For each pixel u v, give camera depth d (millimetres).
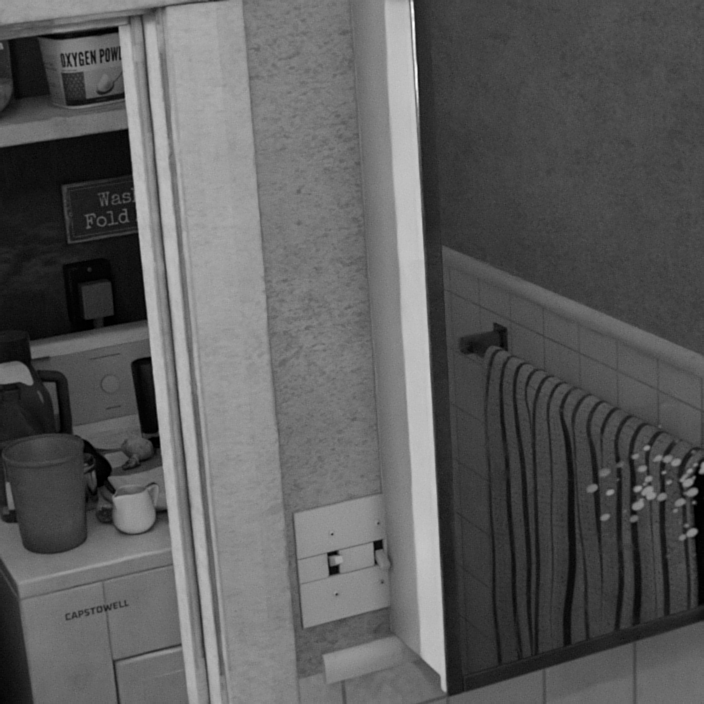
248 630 1497
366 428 1513
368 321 1488
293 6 1392
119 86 3080
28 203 3293
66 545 2634
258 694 1516
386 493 1521
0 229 3282
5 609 2686
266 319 1429
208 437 1441
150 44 1372
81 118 2998
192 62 1355
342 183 1447
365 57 1399
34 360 3083
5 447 2650
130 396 3188
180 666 2681
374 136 1410
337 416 1498
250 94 1395
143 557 2612
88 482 2775
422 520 1457
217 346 1422
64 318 3377
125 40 1397
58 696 2608
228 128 1376
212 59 1358
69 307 3349
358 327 1486
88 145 3315
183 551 1509
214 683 1532
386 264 1433
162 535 2676
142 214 1439
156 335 1463
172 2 1340
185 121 1366
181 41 1349
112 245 3383
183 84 1358
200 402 1433
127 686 2650
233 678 1506
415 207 1361
